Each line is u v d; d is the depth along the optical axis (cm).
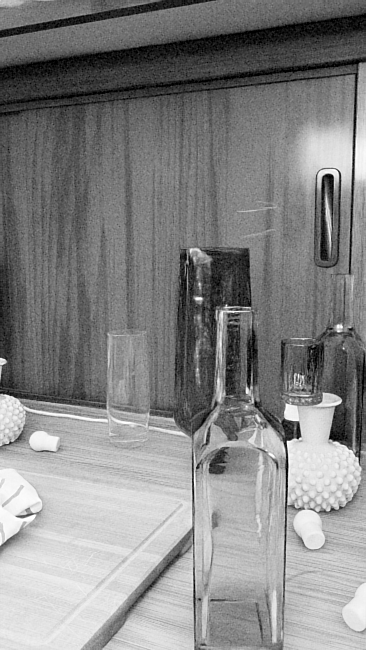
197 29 83.9
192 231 94.2
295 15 78.7
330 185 85.3
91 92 96.5
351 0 73.8
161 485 74.3
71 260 104.2
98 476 71.4
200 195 92.9
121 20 80.2
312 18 79.9
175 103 92.6
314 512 60.9
